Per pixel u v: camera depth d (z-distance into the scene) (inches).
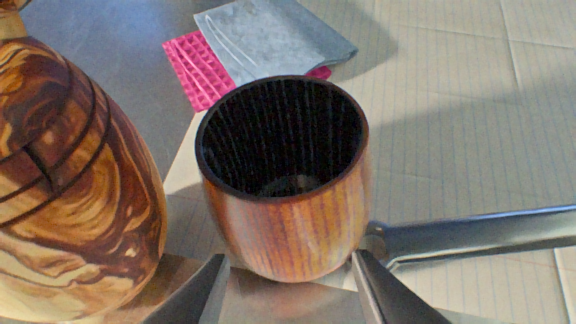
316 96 7.24
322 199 5.52
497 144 10.53
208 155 6.86
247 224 5.87
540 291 8.23
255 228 5.87
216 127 6.98
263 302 7.91
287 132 8.33
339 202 5.77
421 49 12.77
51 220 4.53
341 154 8.13
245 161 8.43
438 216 9.19
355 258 4.57
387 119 10.93
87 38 12.53
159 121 10.61
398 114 11.05
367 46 12.77
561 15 14.14
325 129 7.93
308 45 11.57
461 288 8.21
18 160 4.09
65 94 4.52
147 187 5.89
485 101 11.47
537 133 10.81
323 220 5.83
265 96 7.38
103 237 5.18
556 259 8.66
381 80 11.85
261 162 8.76
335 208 5.79
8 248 4.41
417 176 9.83
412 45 12.88
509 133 10.77
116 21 13.09
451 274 8.38
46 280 4.96
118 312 7.71
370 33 13.18
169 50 12.06
